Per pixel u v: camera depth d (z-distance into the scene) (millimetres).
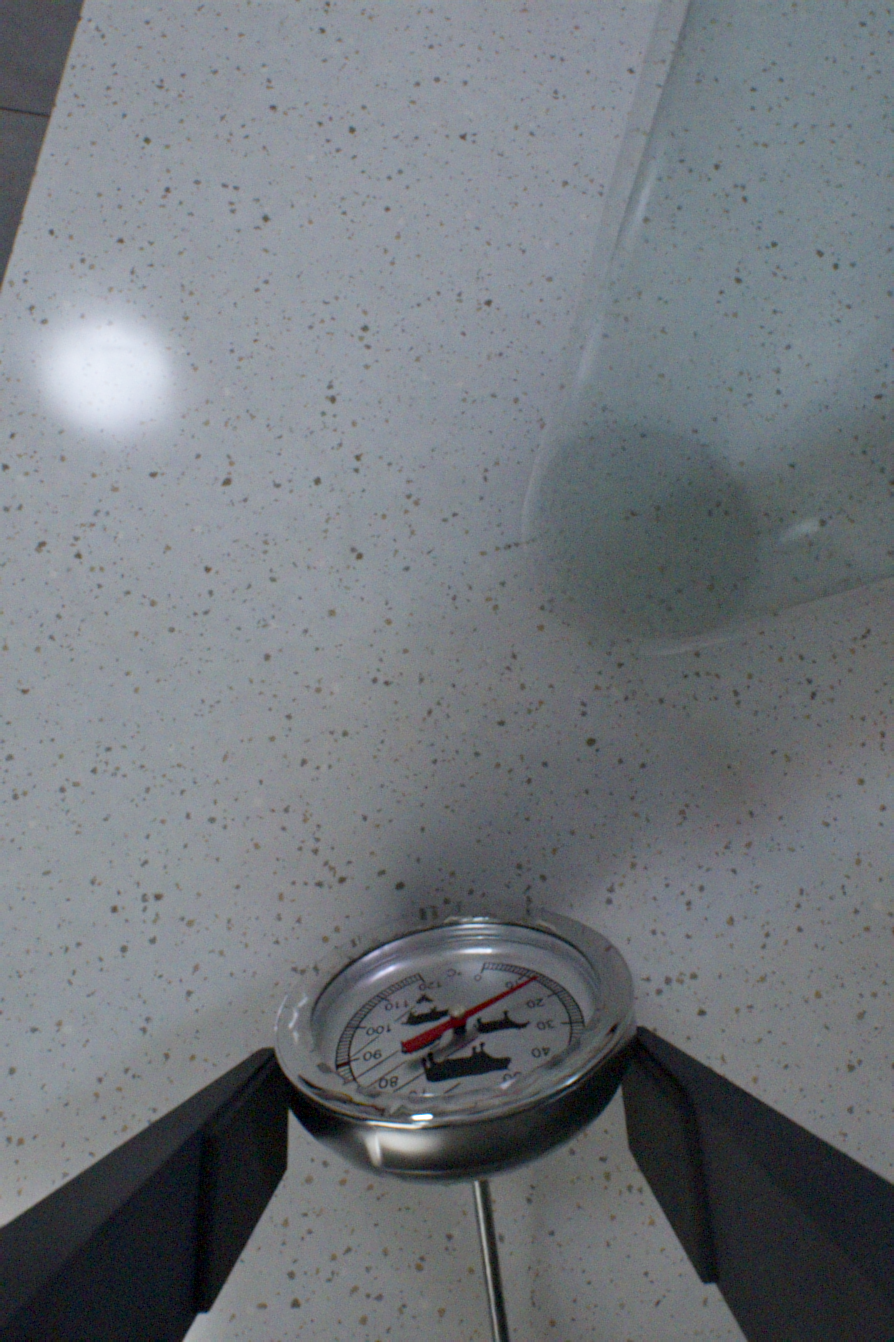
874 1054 129
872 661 141
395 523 141
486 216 154
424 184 155
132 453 141
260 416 144
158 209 151
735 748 137
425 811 132
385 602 138
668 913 131
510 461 145
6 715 131
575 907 130
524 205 155
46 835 128
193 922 126
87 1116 120
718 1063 127
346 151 155
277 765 132
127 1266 57
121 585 136
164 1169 64
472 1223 120
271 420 144
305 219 152
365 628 137
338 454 143
